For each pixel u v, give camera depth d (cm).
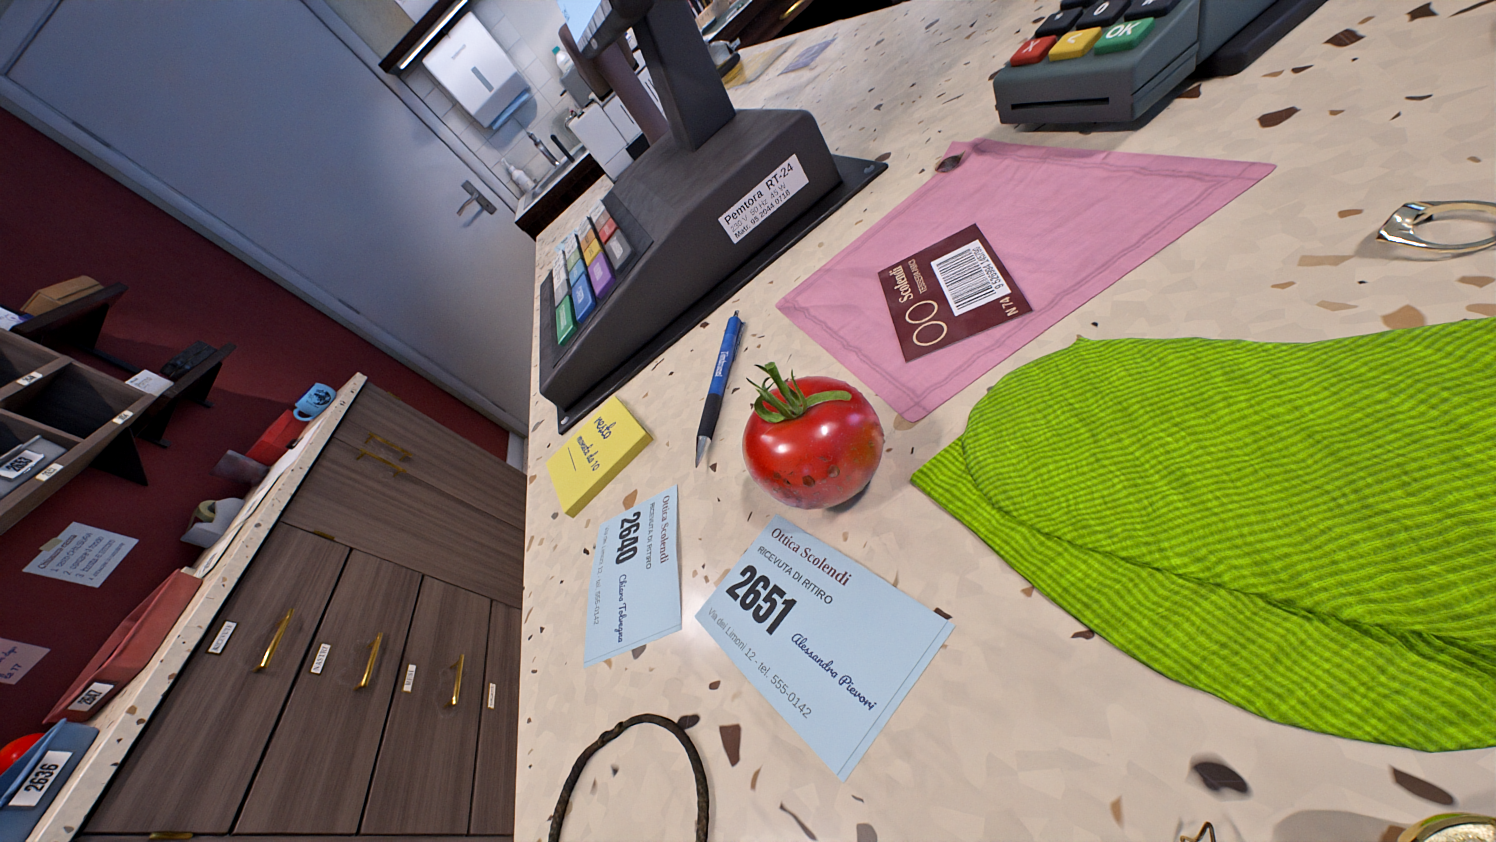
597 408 38.8
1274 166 17.8
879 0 173.3
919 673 14.8
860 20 61.3
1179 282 17.3
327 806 82.3
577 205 103.1
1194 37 20.5
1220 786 10.3
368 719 95.9
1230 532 12.1
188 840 67.9
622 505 29.0
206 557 112.1
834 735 15.1
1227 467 12.9
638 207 43.3
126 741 68.5
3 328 97.9
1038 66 24.0
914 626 15.6
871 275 28.0
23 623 90.9
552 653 24.9
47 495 101.9
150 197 181.8
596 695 21.6
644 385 36.5
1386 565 10.1
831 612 17.3
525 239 228.2
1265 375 13.7
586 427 36.0
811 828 14.1
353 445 139.2
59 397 106.6
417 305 231.1
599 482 30.9
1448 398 10.9
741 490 23.9
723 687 18.3
